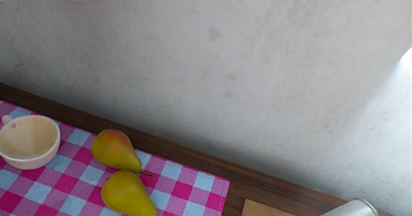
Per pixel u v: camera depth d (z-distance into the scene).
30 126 0.692
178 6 0.644
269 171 0.879
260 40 0.643
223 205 0.683
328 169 0.814
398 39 0.568
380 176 0.782
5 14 0.781
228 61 0.694
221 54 0.687
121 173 0.612
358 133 0.720
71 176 0.673
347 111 0.692
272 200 0.710
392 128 0.687
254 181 0.735
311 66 0.648
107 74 0.814
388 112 0.666
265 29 0.625
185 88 0.774
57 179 0.664
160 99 0.819
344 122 0.711
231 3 0.611
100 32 0.737
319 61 0.637
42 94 0.935
